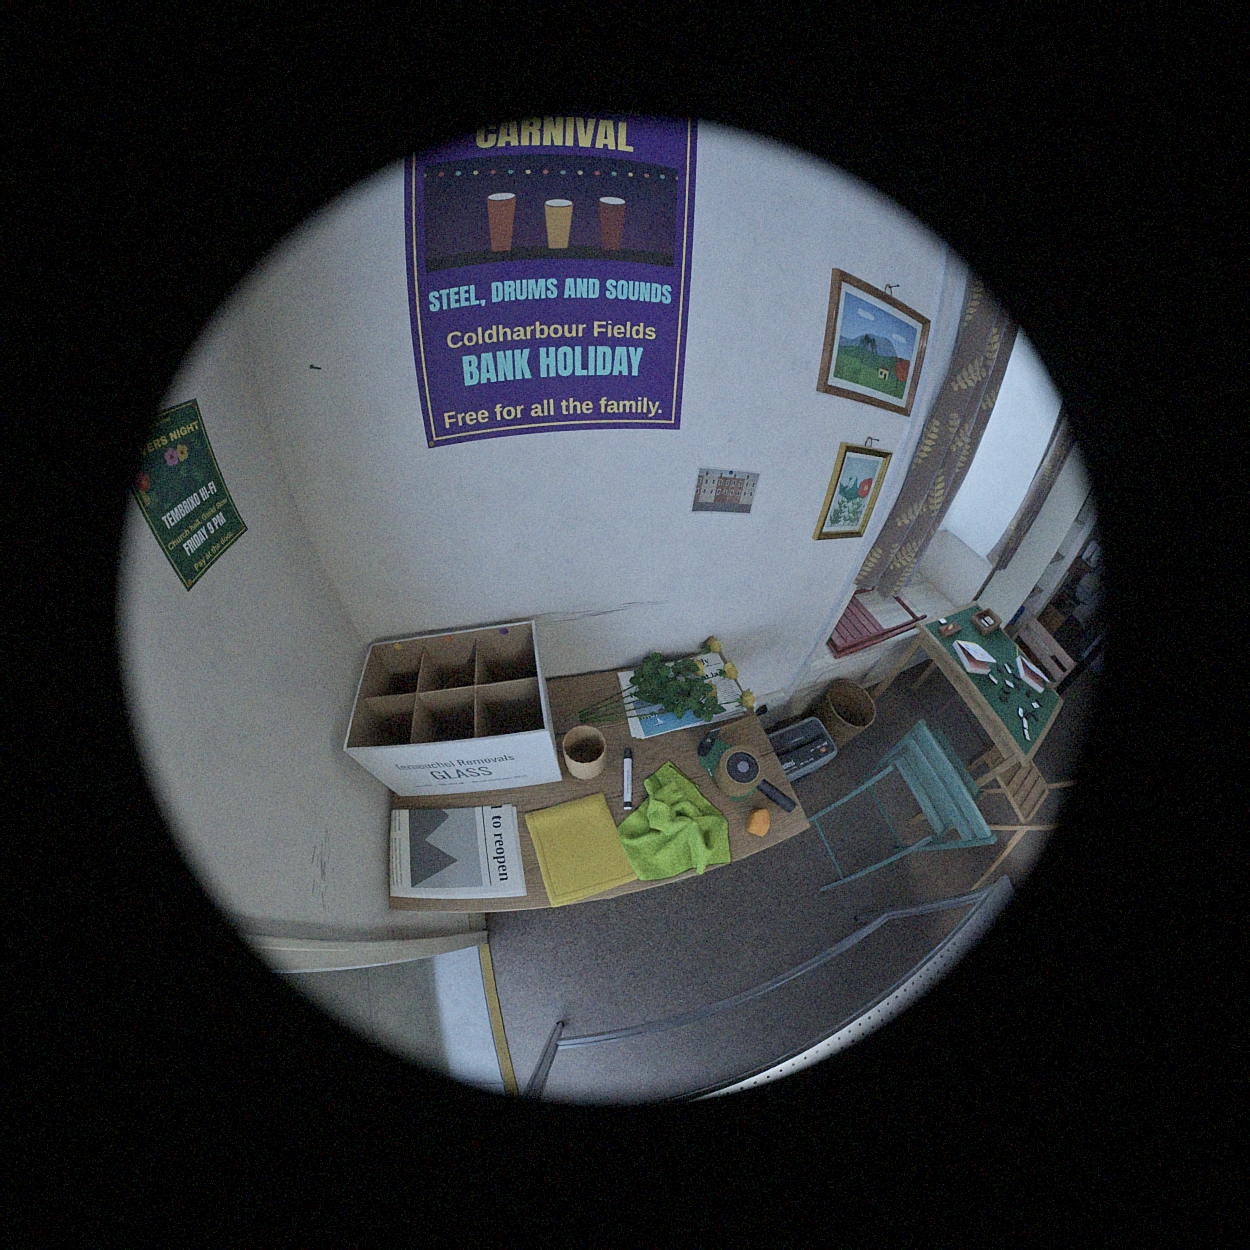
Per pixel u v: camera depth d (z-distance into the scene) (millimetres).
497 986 683
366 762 487
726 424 546
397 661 682
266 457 344
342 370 337
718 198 264
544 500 580
